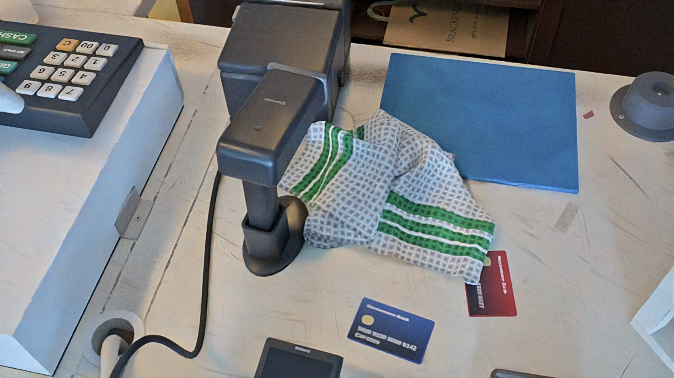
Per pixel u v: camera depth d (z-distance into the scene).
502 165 0.844
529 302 0.735
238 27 0.845
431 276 0.759
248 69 0.805
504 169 0.840
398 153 0.807
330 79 0.840
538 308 0.731
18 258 0.664
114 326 0.749
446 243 0.775
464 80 0.939
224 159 0.637
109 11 1.068
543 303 0.734
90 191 0.714
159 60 0.837
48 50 0.819
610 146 0.869
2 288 0.644
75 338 0.724
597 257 0.768
